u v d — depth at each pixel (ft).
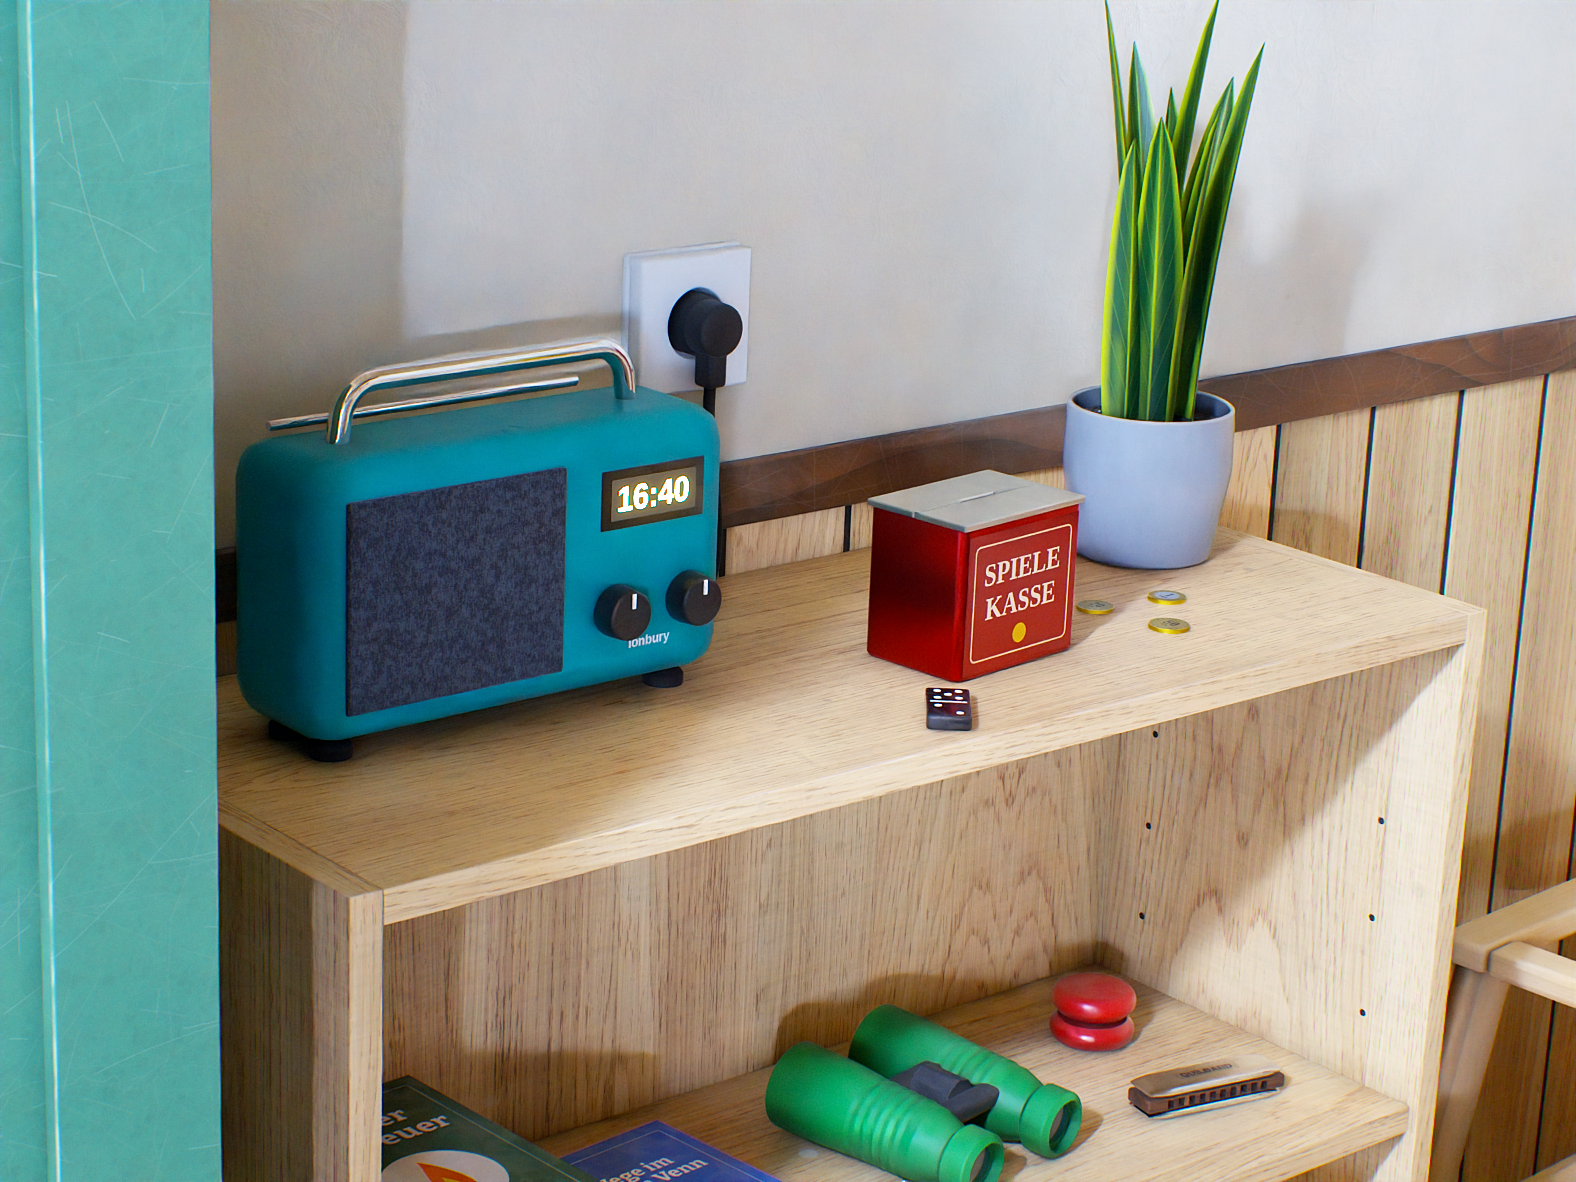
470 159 5.955
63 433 3.830
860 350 6.676
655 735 5.666
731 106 6.310
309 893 5.015
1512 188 7.895
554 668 5.661
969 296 6.834
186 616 3.998
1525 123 7.867
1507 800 8.494
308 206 5.762
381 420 5.970
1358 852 6.845
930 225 6.715
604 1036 6.596
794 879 6.829
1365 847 6.828
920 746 5.664
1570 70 7.928
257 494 5.401
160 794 4.036
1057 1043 7.069
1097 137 6.959
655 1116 6.662
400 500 5.369
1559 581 8.408
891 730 5.737
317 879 4.994
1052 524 6.075
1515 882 8.606
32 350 3.790
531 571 5.577
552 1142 6.535
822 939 6.924
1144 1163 6.546
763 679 5.974
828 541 6.749
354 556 5.338
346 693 5.400
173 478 3.939
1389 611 6.523
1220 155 6.653
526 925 6.395
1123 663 6.143
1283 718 6.947
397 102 5.827
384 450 5.406
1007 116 6.778
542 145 6.050
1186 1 7.031
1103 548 6.733
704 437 5.764
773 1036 6.901
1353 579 6.725
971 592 5.950
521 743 5.601
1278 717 6.957
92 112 3.753
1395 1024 6.841
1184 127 6.574
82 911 4.005
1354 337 7.654
